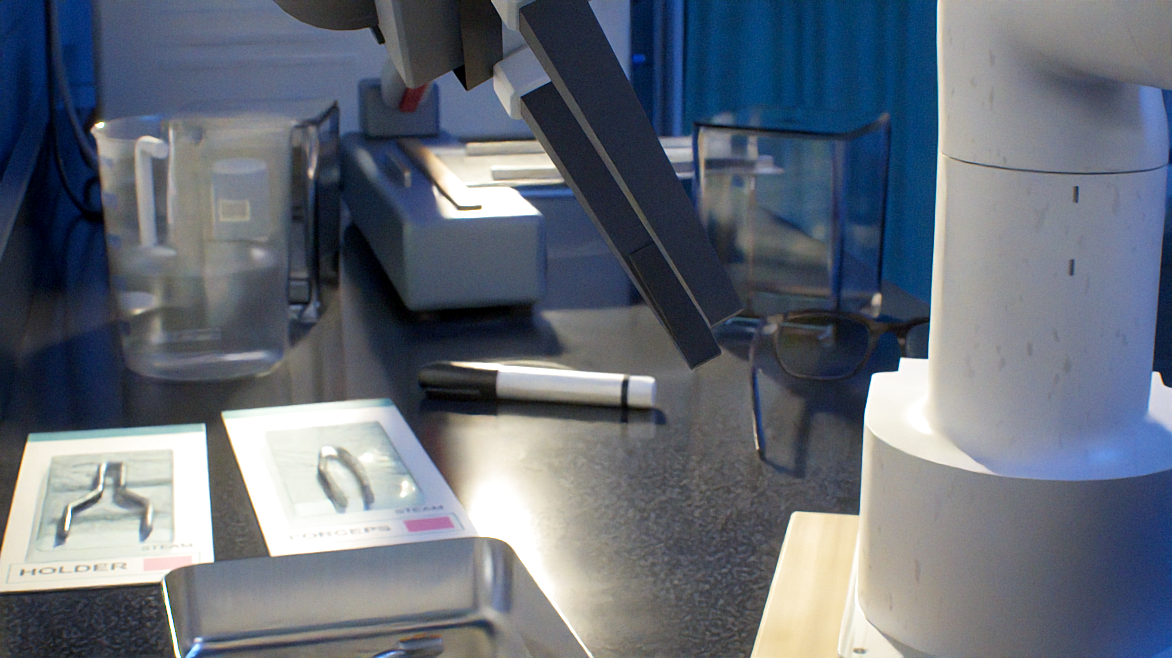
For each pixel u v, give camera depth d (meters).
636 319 1.138
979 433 0.613
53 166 1.520
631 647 0.667
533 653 0.644
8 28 1.575
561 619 0.609
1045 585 0.594
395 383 1.000
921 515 0.611
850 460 0.873
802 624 0.656
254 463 0.864
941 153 0.618
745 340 1.089
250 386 0.994
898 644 0.627
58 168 1.496
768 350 1.067
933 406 0.635
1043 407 0.601
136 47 1.596
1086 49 0.551
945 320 0.621
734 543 0.768
